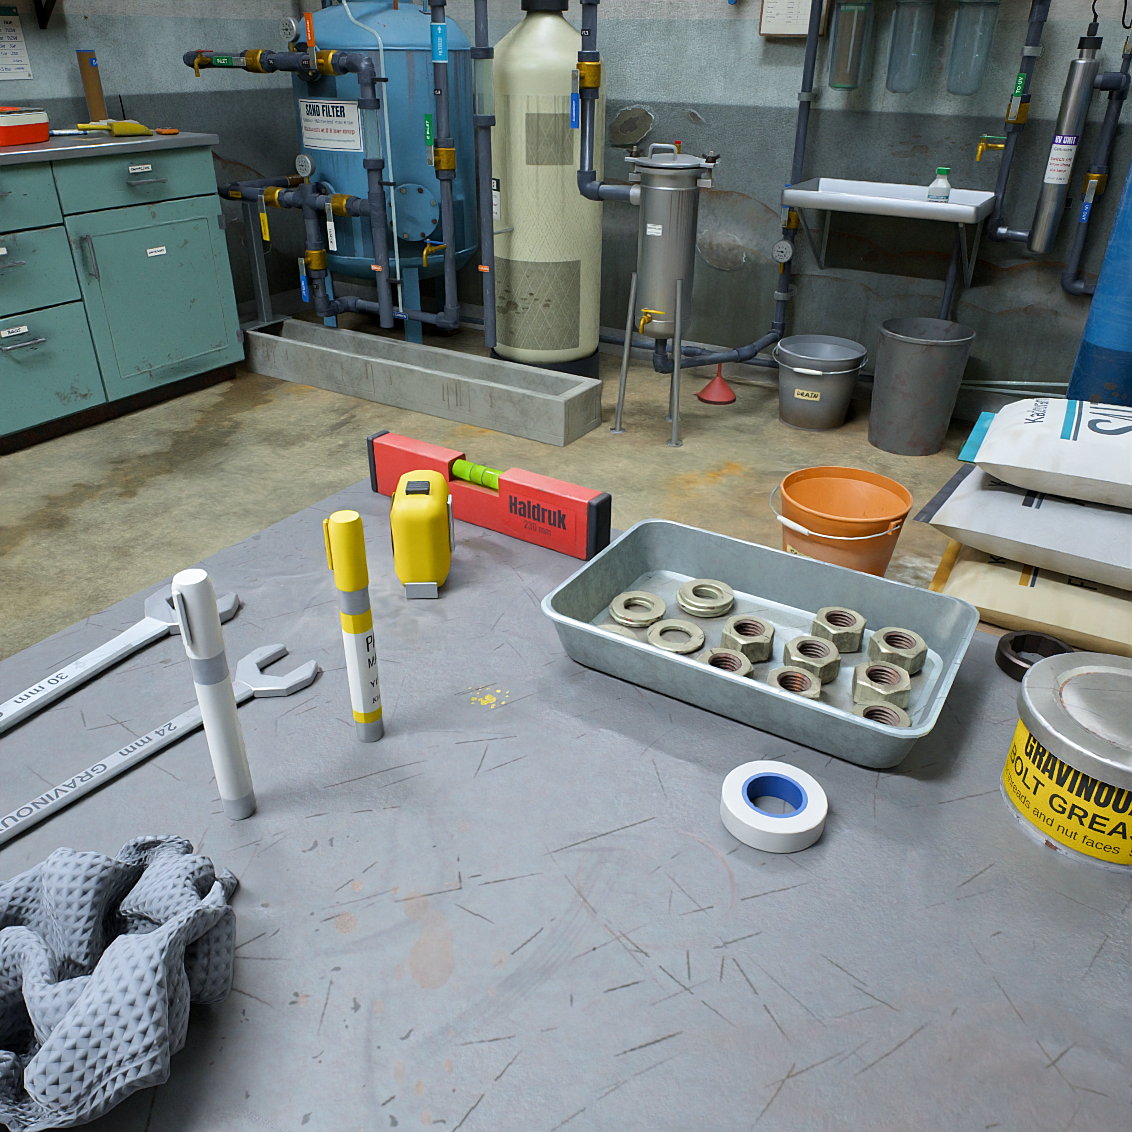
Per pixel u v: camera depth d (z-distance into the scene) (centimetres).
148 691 55.7
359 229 342.1
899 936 40.9
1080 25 265.6
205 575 40.6
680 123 337.3
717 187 340.0
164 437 305.3
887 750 48.5
